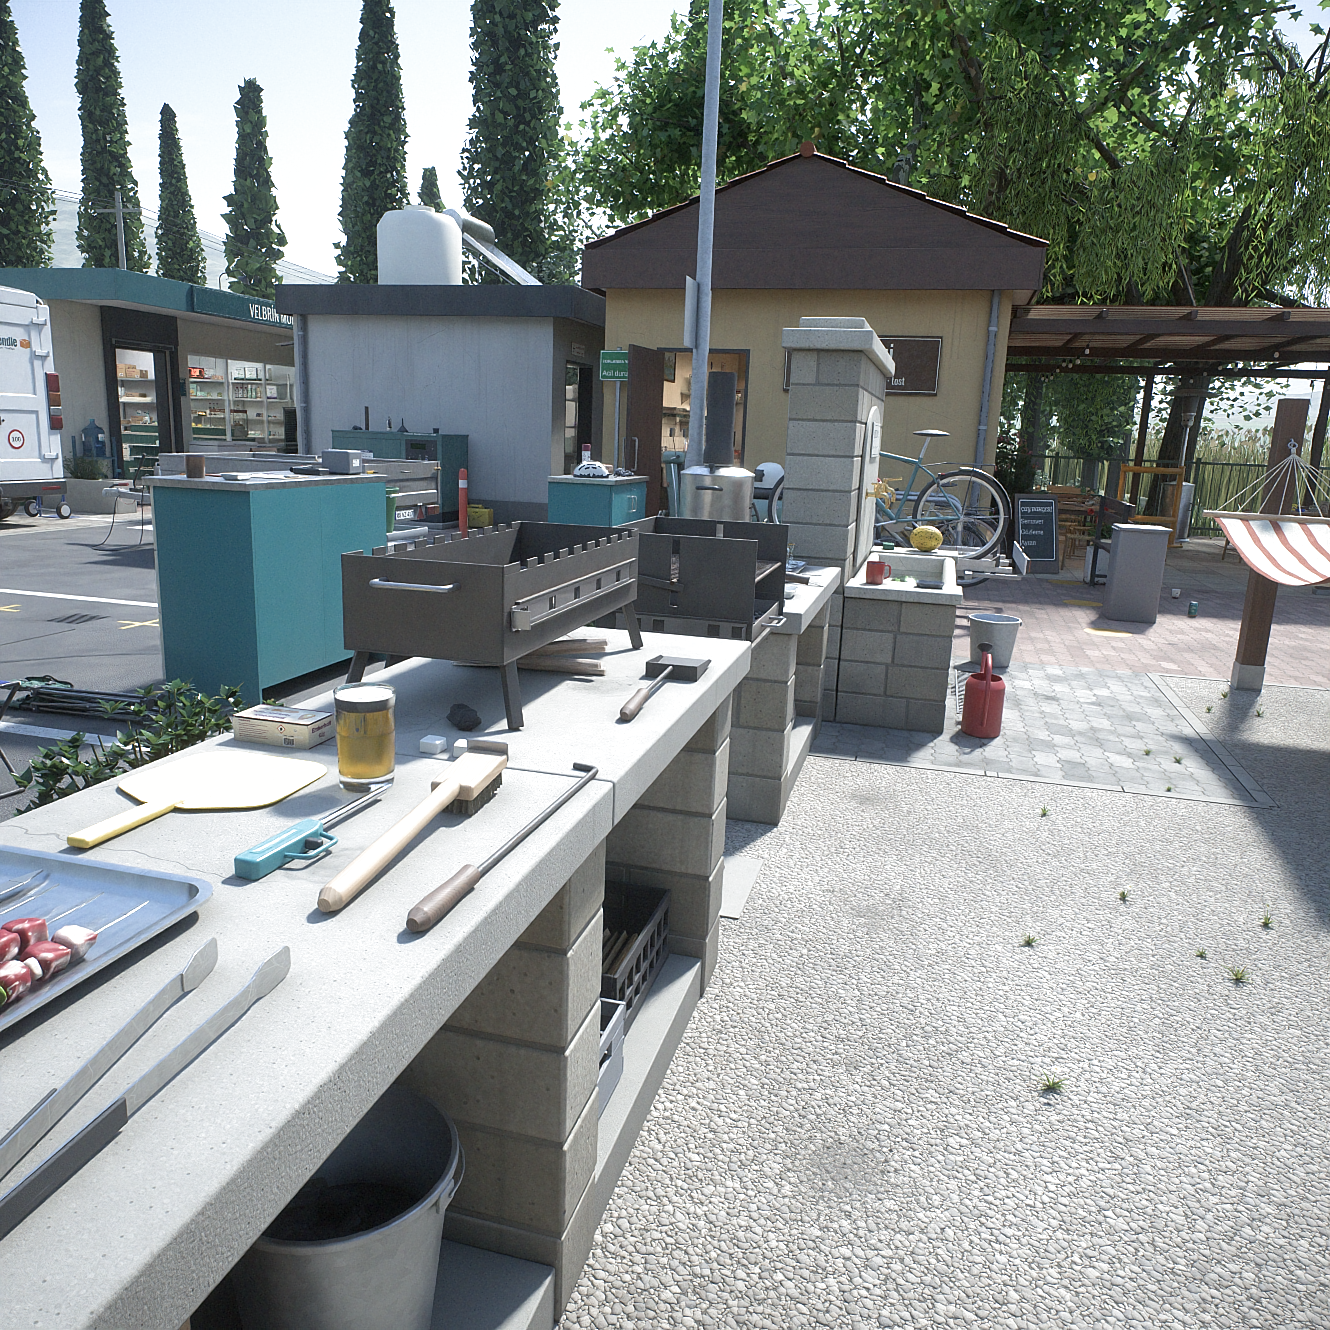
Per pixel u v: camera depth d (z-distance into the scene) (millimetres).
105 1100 692
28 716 4261
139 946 885
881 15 14269
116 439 14012
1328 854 3337
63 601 6827
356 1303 1175
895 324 9941
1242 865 3219
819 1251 1625
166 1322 586
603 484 7466
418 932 937
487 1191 1458
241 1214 646
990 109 13282
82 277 12344
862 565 5413
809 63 14679
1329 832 3533
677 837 2274
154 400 19449
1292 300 16051
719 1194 1738
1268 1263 1637
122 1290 549
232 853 1090
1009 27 15381
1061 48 14637
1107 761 4237
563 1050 1381
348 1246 1134
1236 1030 2295
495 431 12925
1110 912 2856
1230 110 14284
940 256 9459
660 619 2544
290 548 4593
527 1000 1375
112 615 6428
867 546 5477
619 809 1397
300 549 4666
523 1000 1377
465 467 12902
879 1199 1740
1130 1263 1626
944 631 4438
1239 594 9462
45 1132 653
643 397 10165
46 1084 706
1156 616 7672
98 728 4138
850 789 3774
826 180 9621
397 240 13230
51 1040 756
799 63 14527
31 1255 564
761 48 15560
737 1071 2076
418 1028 864
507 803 1266
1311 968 2588
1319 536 4902
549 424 12721
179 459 8945
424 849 1120
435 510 9710
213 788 1262
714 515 3411
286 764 1363
